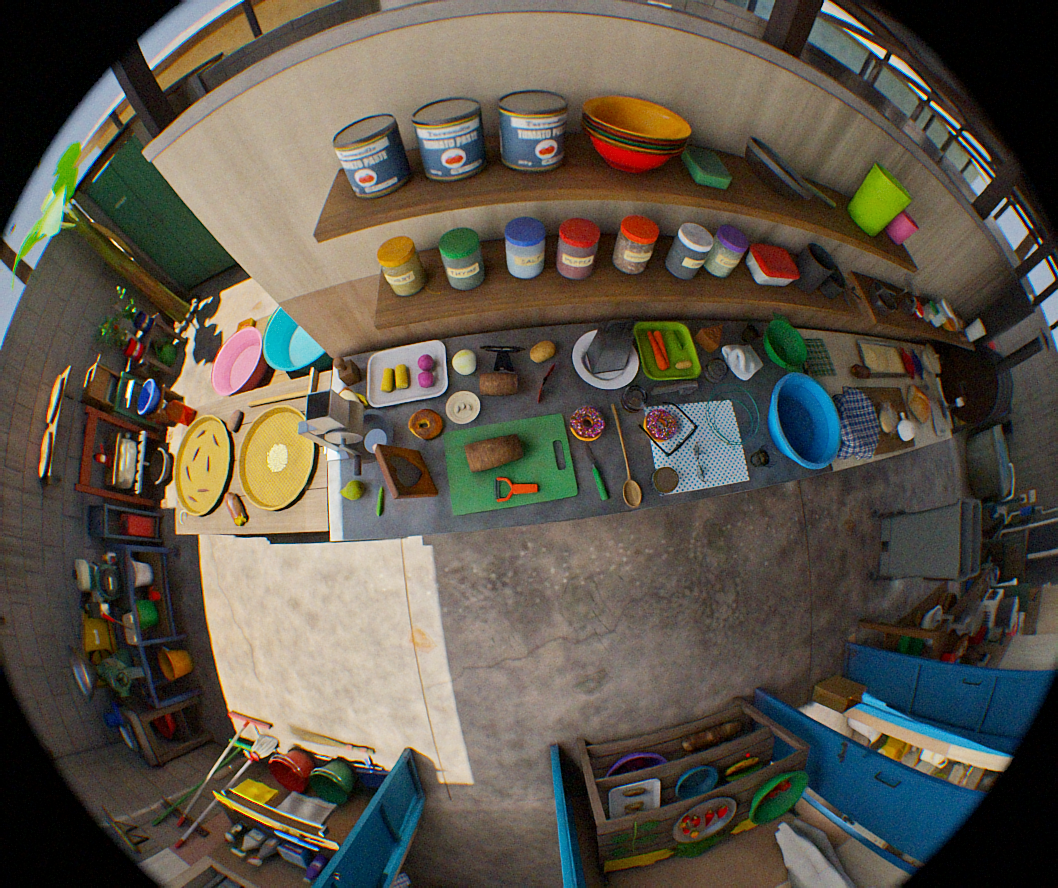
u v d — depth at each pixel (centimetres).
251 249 57.2
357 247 68.8
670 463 103.8
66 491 93.1
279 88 24.1
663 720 156.9
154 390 167.0
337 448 101.0
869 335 124.3
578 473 103.4
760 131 40.5
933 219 39.7
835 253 73.2
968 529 93.5
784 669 160.2
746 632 167.7
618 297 71.6
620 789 111.7
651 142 34.8
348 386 109.9
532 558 179.6
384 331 106.0
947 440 194.5
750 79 28.8
